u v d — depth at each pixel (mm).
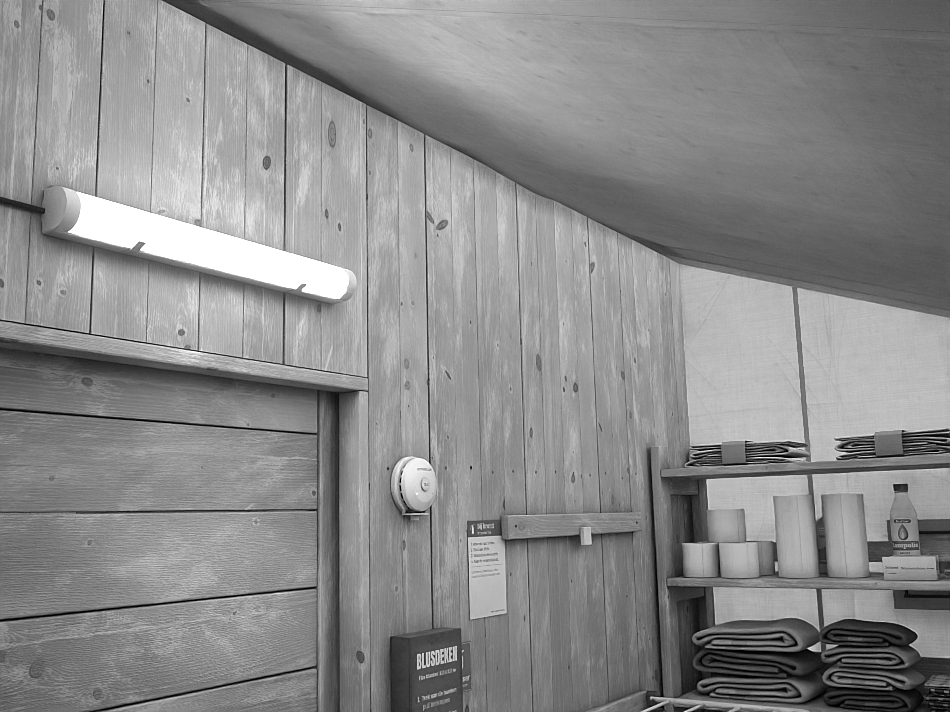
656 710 2686
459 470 2136
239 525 1702
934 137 1268
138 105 1524
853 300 3092
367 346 1928
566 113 1688
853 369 3067
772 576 2844
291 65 1933
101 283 1432
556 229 2641
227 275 1612
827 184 1656
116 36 1504
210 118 1647
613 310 2882
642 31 1206
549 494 2447
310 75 1967
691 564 2885
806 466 2690
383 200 2019
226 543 1673
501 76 1560
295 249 1783
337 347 1849
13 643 1342
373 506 1884
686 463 2933
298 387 1861
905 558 2563
